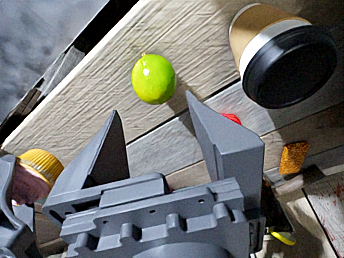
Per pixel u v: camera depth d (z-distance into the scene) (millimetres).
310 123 341
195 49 225
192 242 82
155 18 198
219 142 91
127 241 76
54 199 88
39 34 266
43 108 285
